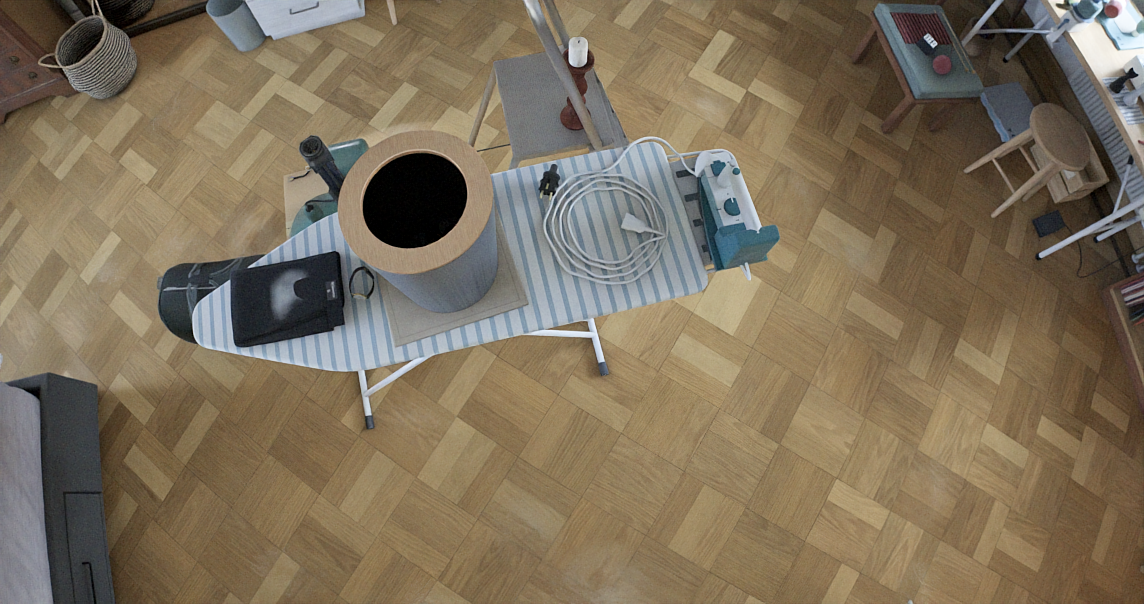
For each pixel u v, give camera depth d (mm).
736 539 1857
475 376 2019
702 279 1184
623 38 2468
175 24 2526
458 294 1044
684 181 1270
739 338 2069
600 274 1185
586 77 1472
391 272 863
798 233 2196
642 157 1267
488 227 913
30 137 2335
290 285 1144
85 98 2398
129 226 2183
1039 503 1869
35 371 1982
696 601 1795
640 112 2348
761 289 2125
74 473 1671
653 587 1810
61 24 2270
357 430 1955
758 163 2285
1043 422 1967
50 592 1429
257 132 2316
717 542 1855
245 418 1956
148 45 2489
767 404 1997
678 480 1919
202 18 2532
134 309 2072
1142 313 2009
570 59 1199
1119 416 1968
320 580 1795
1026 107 2383
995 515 1862
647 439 1960
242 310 1125
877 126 2359
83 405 1807
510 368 2029
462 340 1141
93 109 2375
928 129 2365
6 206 2217
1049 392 2004
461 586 1804
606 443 1956
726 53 2454
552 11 1353
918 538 1845
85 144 2314
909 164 2305
